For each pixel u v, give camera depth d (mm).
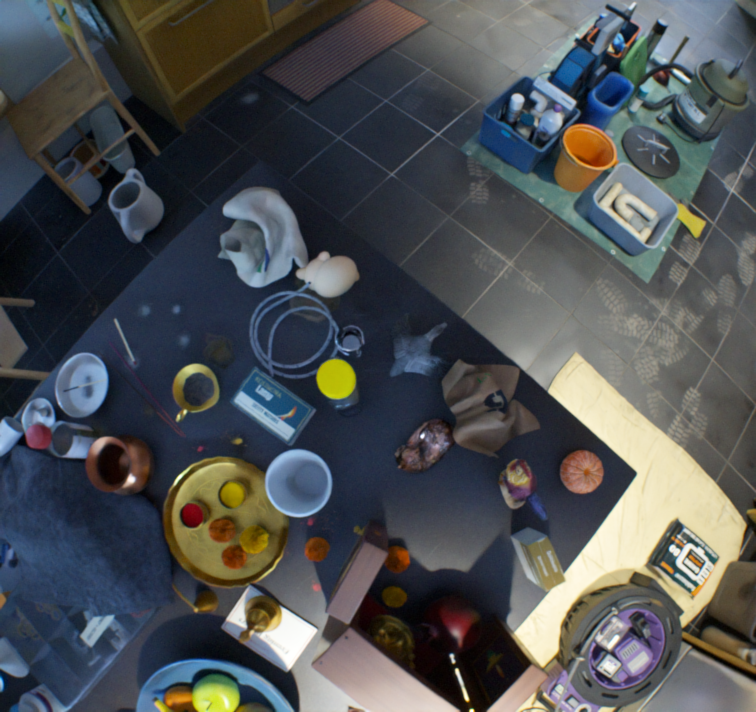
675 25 2145
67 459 591
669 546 1406
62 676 536
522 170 1797
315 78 1917
